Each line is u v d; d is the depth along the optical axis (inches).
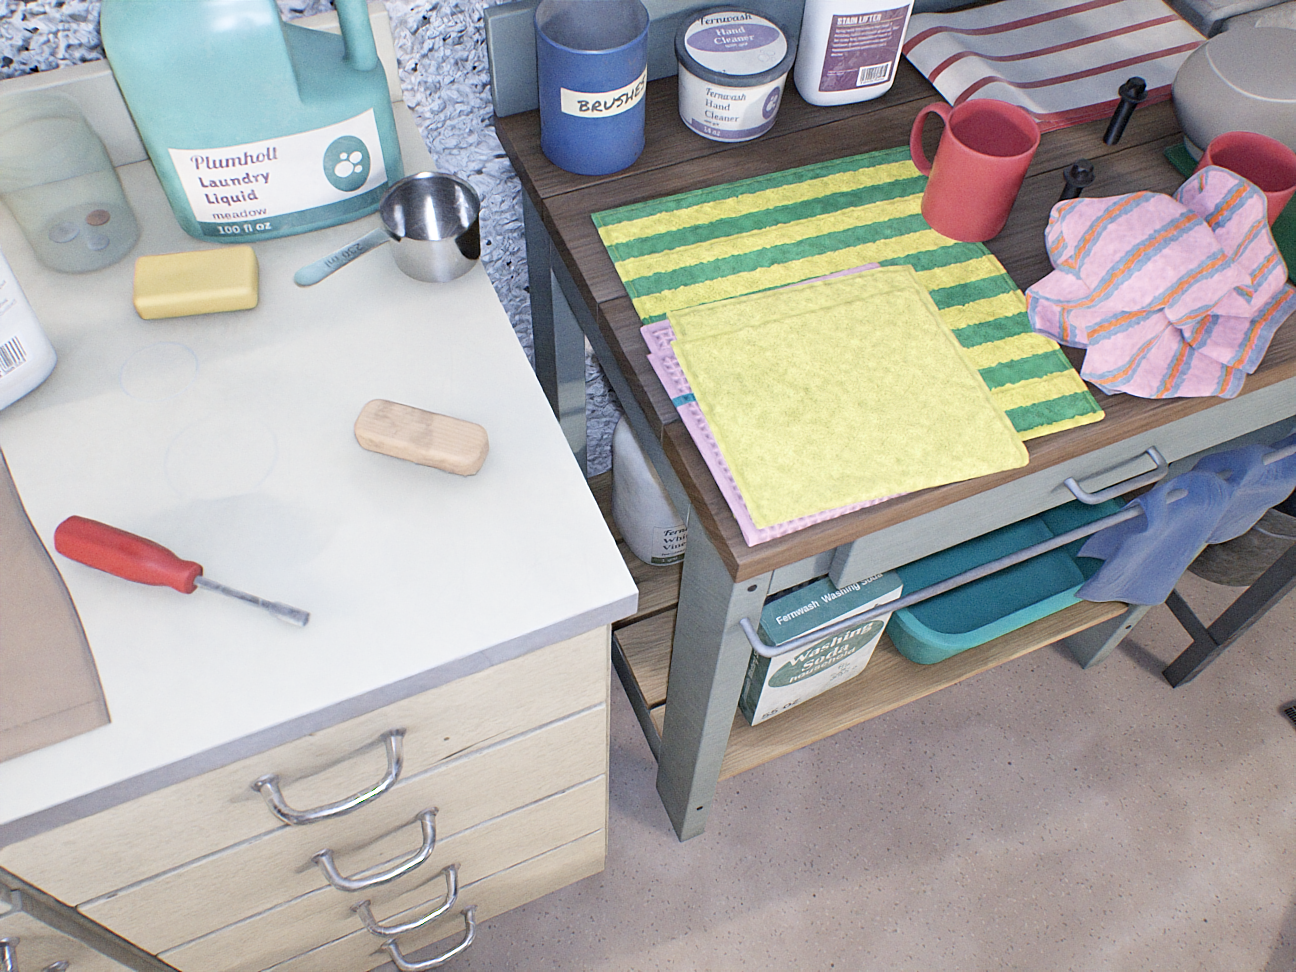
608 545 30.39
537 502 31.09
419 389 33.18
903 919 59.55
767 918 59.35
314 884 40.45
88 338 33.85
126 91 31.66
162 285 33.78
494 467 31.70
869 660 59.32
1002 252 40.00
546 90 39.39
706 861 60.91
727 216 40.33
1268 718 66.67
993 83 43.48
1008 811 63.00
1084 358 37.32
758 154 42.52
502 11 39.84
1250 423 41.73
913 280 38.56
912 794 63.37
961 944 58.94
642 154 42.30
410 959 57.64
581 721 38.30
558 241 40.43
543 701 35.54
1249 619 59.81
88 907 33.96
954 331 37.59
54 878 31.38
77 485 30.91
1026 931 59.41
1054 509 63.06
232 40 30.53
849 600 50.18
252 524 30.39
